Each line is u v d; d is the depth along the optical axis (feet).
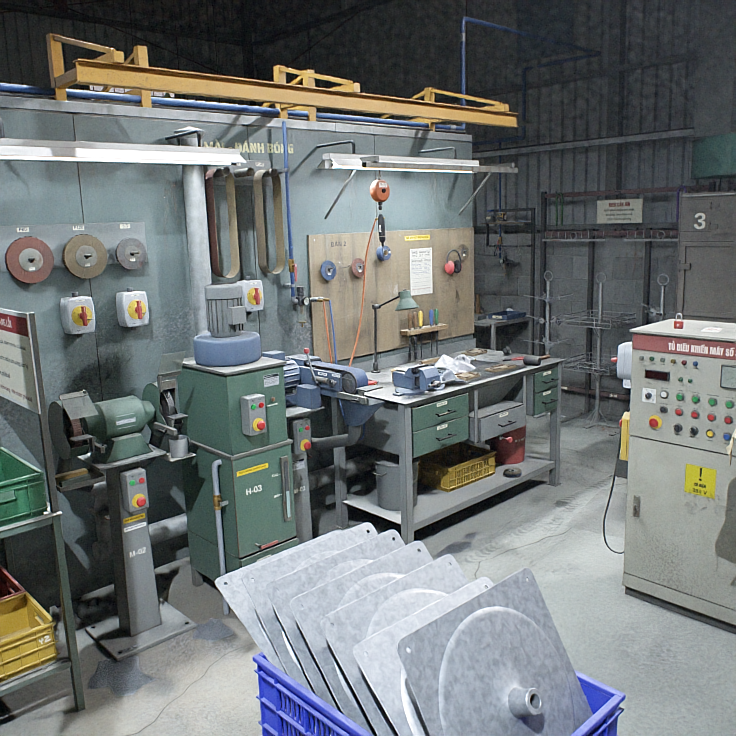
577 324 19.913
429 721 3.816
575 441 19.008
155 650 10.206
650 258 19.614
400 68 25.691
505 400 15.014
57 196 10.315
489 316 22.290
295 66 29.911
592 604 11.020
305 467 12.436
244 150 12.323
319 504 14.486
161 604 11.321
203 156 10.536
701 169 15.482
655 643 9.949
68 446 9.389
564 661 4.552
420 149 15.224
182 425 10.458
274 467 11.022
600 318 19.173
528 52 21.847
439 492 14.254
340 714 4.300
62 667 8.724
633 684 9.095
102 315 10.982
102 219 10.802
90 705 9.047
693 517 10.164
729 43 15.070
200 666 9.800
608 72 19.792
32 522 8.264
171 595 11.737
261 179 12.236
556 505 14.855
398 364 15.461
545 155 22.011
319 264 13.677
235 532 10.727
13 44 24.999
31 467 8.496
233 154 10.954
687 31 18.430
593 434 19.556
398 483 13.278
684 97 18.744
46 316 10.415
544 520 14.143
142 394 10.687
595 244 20.913
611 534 13.408
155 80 9.259
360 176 14.178
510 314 22.891
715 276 15.029
